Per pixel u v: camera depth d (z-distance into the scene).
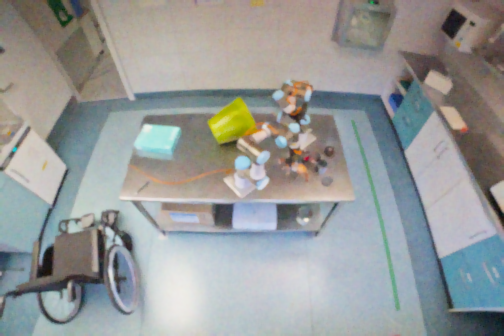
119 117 3.304
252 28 2.679
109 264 1.781
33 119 2.555
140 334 1.882
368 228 2.472
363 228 2.473
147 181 1.688
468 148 1.934
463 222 1.880
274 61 3.066
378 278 2.185
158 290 2.113
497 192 1.589
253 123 1.736
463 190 1.898
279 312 2.040
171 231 2.435
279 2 2.407
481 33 2.006
